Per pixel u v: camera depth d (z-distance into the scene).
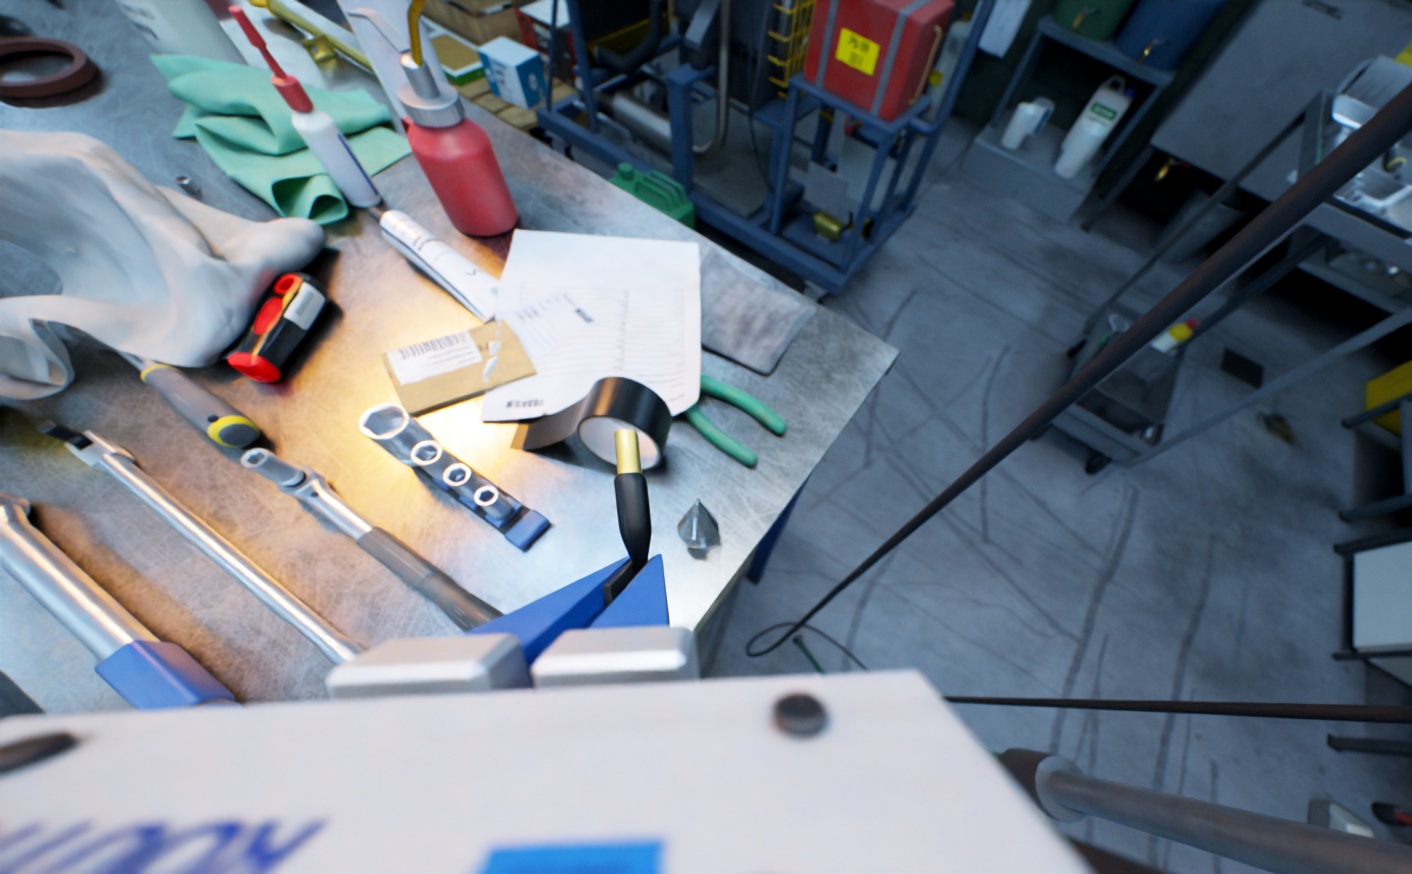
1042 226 2.128
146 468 0.294
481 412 0.343
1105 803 0.232
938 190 2.132
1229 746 1.209
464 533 0.305
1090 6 1.746
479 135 0.369
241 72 0.422
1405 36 1.361
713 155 1.457
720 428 0.369
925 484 1.424
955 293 1.834
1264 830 0.168
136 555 0.273
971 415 1.571
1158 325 0.132
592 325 0.381
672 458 0.351
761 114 1.314
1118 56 1.794
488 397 0.350
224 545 0.271
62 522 0.274
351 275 0.381
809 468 0.365
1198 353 1.893
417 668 0.054
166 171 0.400
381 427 0.293
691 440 0.361
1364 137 0.090
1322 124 0.981
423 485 0.315
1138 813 0.215
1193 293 0.123
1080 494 1.494
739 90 1.374
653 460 0.329
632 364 0.369
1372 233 0.783
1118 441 1.342
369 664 0.055
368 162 0.439
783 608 1.195
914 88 1.093
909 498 1.394
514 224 0.430
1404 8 1.330
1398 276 1.866
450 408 0.343
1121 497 1.513
